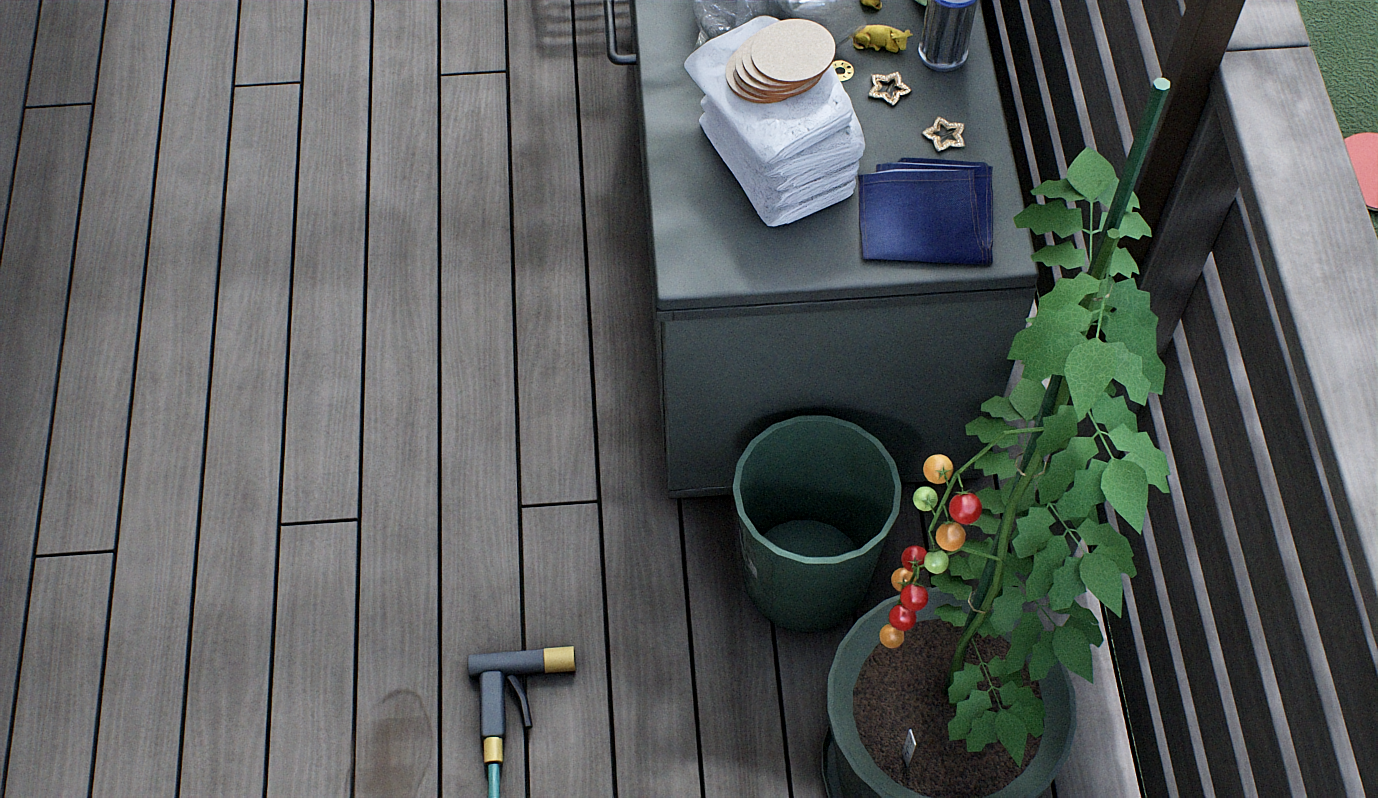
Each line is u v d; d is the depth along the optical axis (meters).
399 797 2.336
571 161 2.894
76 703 2.408
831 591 2.315
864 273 2.098
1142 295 1.270
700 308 2.109
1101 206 2.254
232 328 2.726
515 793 2.339
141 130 2.933
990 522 1.901
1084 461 1.403
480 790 2.342
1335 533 1.566
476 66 3.002
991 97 2.239
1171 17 1.920
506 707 2.402
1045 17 2.468
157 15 3.067
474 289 2.762
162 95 2.978
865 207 2.142
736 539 2.532
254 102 2.963
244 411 2.648
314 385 2.671
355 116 2.946
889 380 2.297
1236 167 1.558
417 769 2.357
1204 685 1.959
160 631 2.463
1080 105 2.341
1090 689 2.411
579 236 2.815
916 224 2.121
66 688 2.420
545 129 2.929
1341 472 1.376
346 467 2.597
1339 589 1.562
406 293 2.759
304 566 2.514
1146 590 2.160
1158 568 2.135
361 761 2.363
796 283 2.091
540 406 2.650
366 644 2.451
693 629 2.460
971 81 2.253
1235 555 1.849
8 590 2.497
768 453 2.344
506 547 2.528
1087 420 2.148
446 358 2.696
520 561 2.542
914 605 1.814
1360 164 2.866
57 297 2.758
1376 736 1.504
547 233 2.818
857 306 2.126
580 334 2.717
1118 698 2.404
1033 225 1.425
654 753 2.367
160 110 2.958
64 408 2.653
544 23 3.052
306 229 2.824
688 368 2.232
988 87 2.247
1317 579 1.612
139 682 2.424
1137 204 1.435
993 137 2.205
